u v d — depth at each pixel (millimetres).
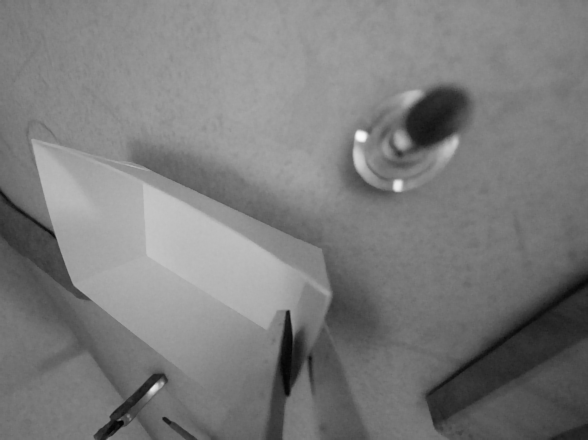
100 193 133
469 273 85
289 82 89
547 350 72
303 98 89
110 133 147
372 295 106
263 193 112
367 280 105
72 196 123
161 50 109
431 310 97
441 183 79
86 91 142
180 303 152
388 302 104
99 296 144
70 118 160
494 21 61
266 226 109
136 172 104
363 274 104
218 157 116
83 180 123
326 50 80
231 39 93
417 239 89
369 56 75
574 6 55
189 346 132
